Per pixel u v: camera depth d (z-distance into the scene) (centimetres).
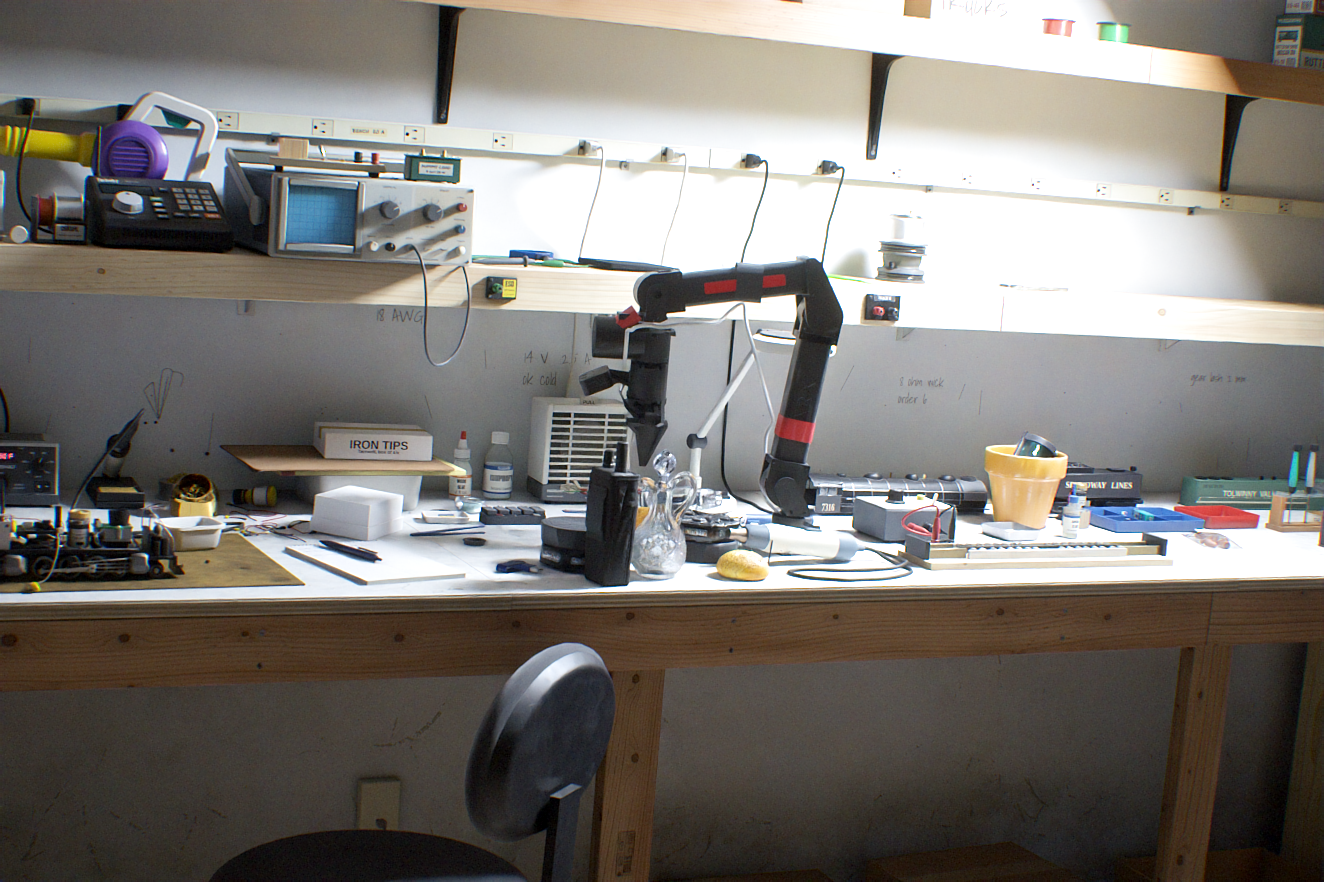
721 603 275.1
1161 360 394.6
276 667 250.3
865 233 362.0
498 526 307.7
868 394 367.8
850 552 299.4
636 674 305.3
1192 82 355.8
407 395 331.1
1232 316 361.7
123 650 241.8
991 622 294.7
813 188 356.1
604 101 337.0
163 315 312.2
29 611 236.2
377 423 329.7
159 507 301.2
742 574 280.5
